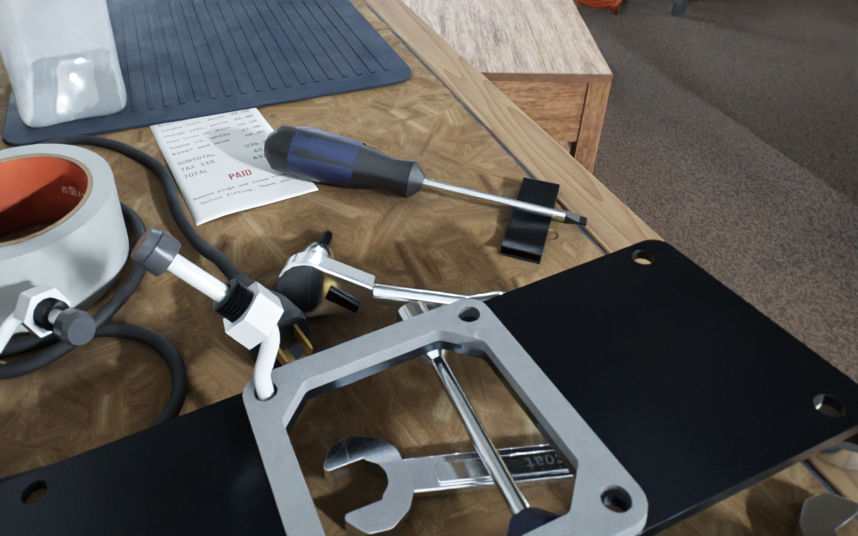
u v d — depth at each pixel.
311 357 0.277
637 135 2.139
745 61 2.535
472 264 0.379
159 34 0.652
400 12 0.688
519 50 1.639
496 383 0.313
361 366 0.275
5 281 0.329
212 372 0.324
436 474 0.270
